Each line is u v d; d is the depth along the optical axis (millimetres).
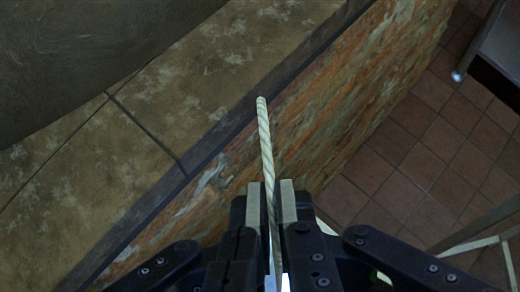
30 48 383
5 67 381
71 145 482
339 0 535
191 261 133
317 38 544
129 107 494
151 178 462
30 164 476
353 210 1557
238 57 510
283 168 912
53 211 454
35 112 460
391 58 1053
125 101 497
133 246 549
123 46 464
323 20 525
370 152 1631
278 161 872
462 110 1676
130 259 573
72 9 381
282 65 517
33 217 452
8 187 467
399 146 1635
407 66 1330
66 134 487
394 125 1666
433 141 1635
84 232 444
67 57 422
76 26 399
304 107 749
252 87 495
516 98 1686
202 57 513
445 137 1638
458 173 1584
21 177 471
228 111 487
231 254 133
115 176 465
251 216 155
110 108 496
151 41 490
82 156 476
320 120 896
